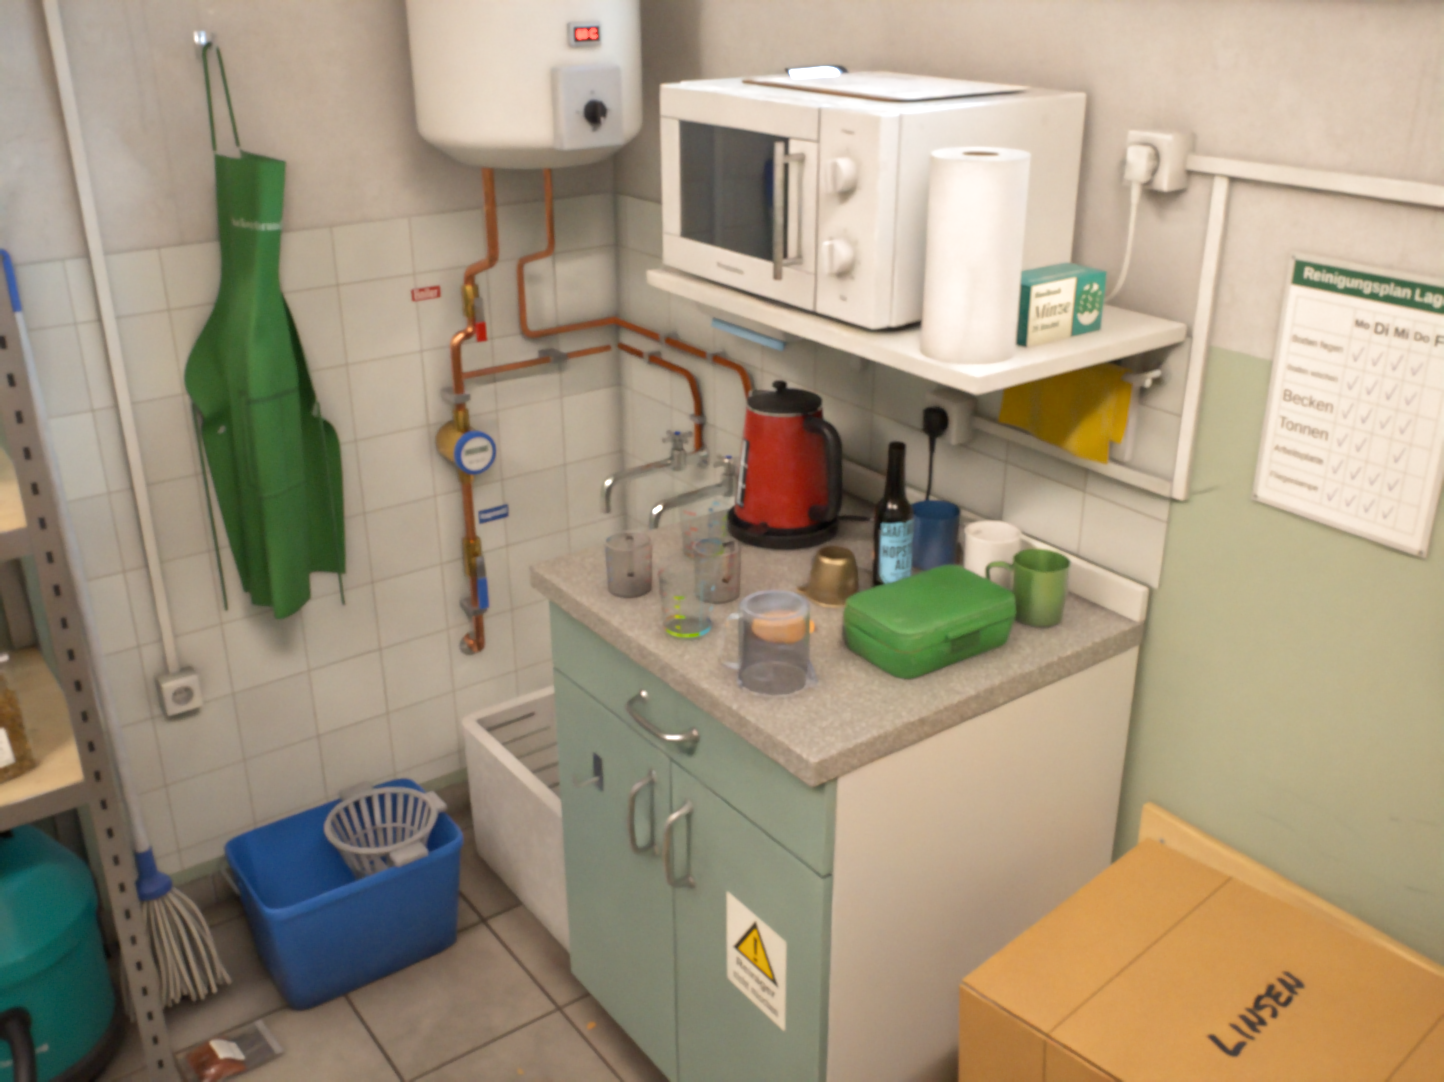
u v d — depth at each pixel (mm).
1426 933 1675
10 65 2087
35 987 2150
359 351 2561
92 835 2559
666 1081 2318
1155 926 1632
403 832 2746
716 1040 2015
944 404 2071
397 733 2881
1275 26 1557
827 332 1737
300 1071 2344
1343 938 1591
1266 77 1580
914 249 1669
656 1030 2179
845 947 1745
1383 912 1717
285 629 2653
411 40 2261
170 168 2269
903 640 1728
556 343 2807
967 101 1673
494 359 2734
